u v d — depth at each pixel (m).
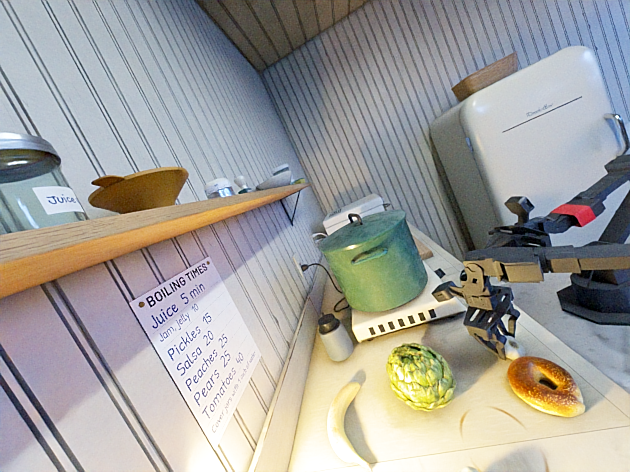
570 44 1.749
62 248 0.165
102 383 0.290
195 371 0.403
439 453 0.401
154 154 0.528
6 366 0.228
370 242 0.650
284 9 1.609
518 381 0.424
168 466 0.316
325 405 0.588
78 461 0.245
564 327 0.662
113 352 0.310
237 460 0.410
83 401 0.267
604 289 0.626
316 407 0.595
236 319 0.550
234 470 0.398
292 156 2.056
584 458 0.326
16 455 0.213
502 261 0.416
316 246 1.517
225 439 0.405
